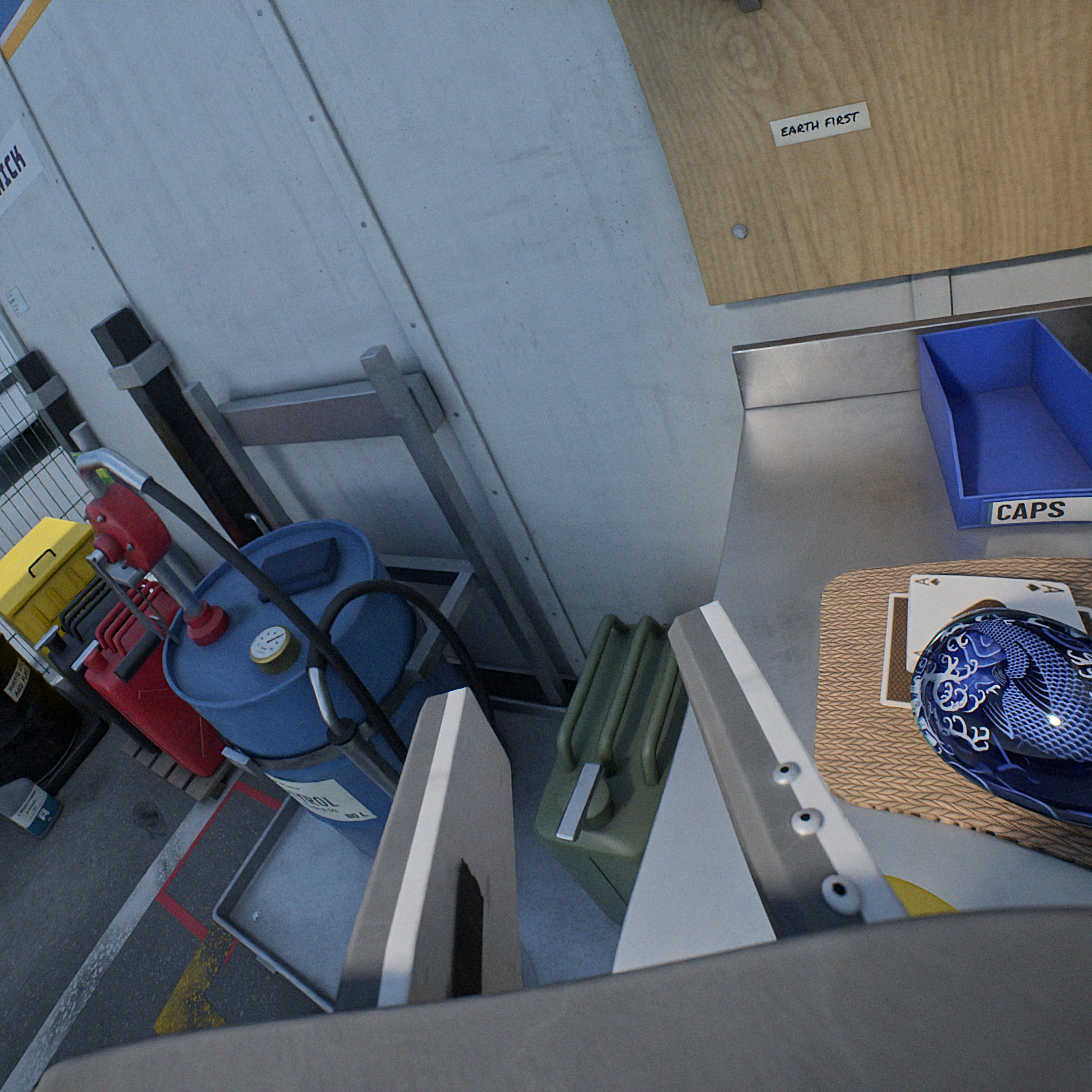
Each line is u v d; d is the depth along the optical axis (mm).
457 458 992
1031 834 236
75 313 1301
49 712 1680
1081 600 299
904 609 349
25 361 1464
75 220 1096
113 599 1588
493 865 73
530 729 1173
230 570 1077
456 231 763
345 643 805
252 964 981
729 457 764
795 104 478
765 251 567
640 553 932
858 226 508
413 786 75
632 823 579
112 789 1528
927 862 243
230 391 1173
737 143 524
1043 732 254
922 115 427
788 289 576
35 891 1294
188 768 1423
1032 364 430
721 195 558
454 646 925
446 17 614
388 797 883
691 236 596
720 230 578
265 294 978
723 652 76
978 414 447
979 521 367
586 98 603
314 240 871
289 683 758
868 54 424
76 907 1216
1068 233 417
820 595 402
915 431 477
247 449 1262
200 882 1179
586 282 724
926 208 465
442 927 54
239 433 1146
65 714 1746
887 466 465
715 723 64
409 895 54
